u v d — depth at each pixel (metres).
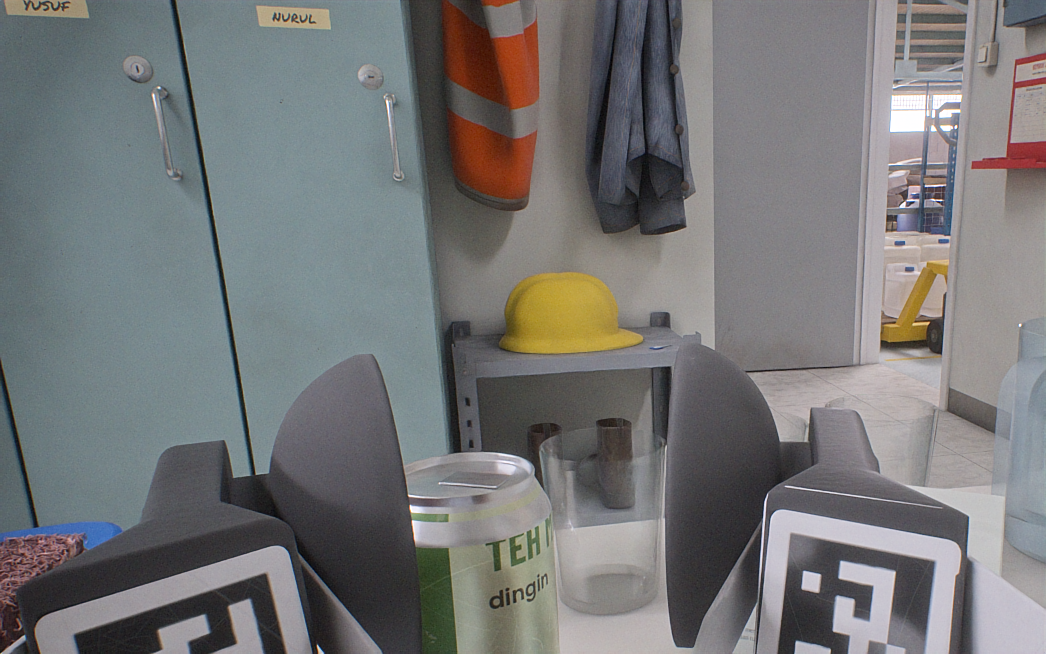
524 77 1.692
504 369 1.689
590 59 1.872
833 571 0.088
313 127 1.402
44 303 1.377
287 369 1.481
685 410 0.105
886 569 0.086
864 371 4.438
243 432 1.490
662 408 2.103
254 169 1.398
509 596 0.341
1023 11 2.914
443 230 1.885
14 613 0.270
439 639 0.337
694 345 0.116
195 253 1.407
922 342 5.064
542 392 2.023
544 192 1.915
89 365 1.412
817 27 4.085
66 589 0.072
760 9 4.022
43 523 1.453
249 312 1.446
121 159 1.354
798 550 0.089
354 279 1.471
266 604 0.081
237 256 1.422
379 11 1.385
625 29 1.720
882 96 4.268
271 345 1.466
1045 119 2.964
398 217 1.463
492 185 1.773
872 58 4.211
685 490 0.102
